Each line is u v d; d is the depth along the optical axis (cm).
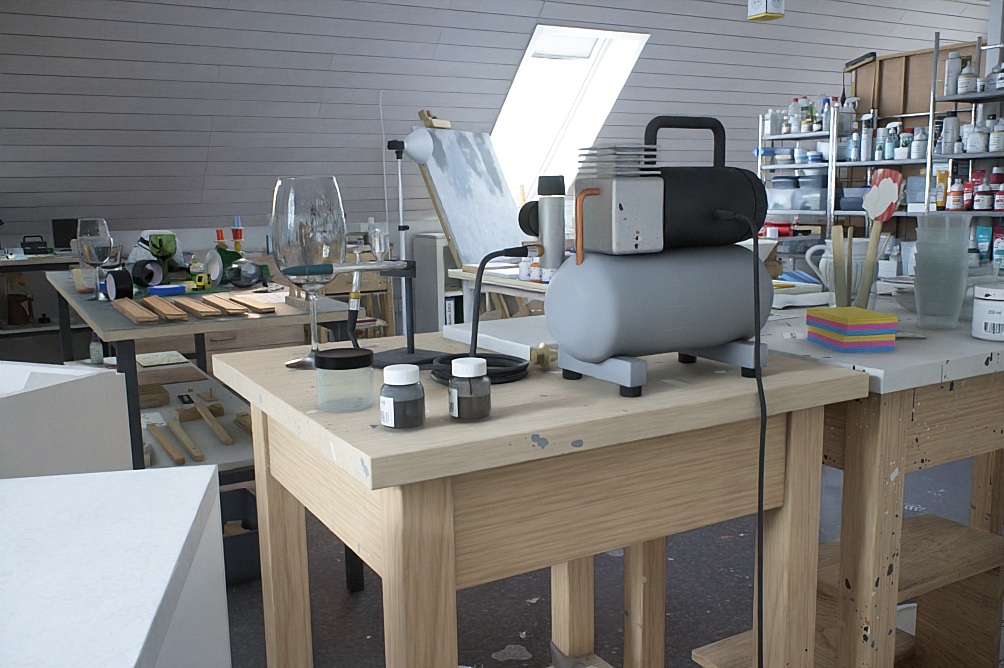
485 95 580.5
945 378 115.4
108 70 466.5
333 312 236.3
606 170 98.6
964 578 143.0
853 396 106.9
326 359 91.8
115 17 445.1
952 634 160.3
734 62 646.4
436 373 107.6
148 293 281.9
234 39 479.8
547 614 237.4
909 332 132.3
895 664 171.5
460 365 86.9
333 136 559.7
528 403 95.3
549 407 93.4
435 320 632.3
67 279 343.4
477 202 559.5
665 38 600.8
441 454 80.2
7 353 533.9
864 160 553.6
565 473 92.0
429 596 85.0
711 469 102.2
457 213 535.2
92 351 374.6
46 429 110.8
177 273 332.8
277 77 509.2
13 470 106.7
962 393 124.0
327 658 216.9
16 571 52.9
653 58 611.7
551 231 101.0
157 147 516.5
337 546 285.8
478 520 87.5
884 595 120.0
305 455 109.5
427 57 538.2
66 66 455.9
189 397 309.0
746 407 98.3
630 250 97.7
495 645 221.7
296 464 113.3
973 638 156.9
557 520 92.3
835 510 309.4
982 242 482.5
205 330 220.5
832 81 708.4
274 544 126.6
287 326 544.6
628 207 96.8
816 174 592.8
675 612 237.2
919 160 520.1
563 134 678.1
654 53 608.3
